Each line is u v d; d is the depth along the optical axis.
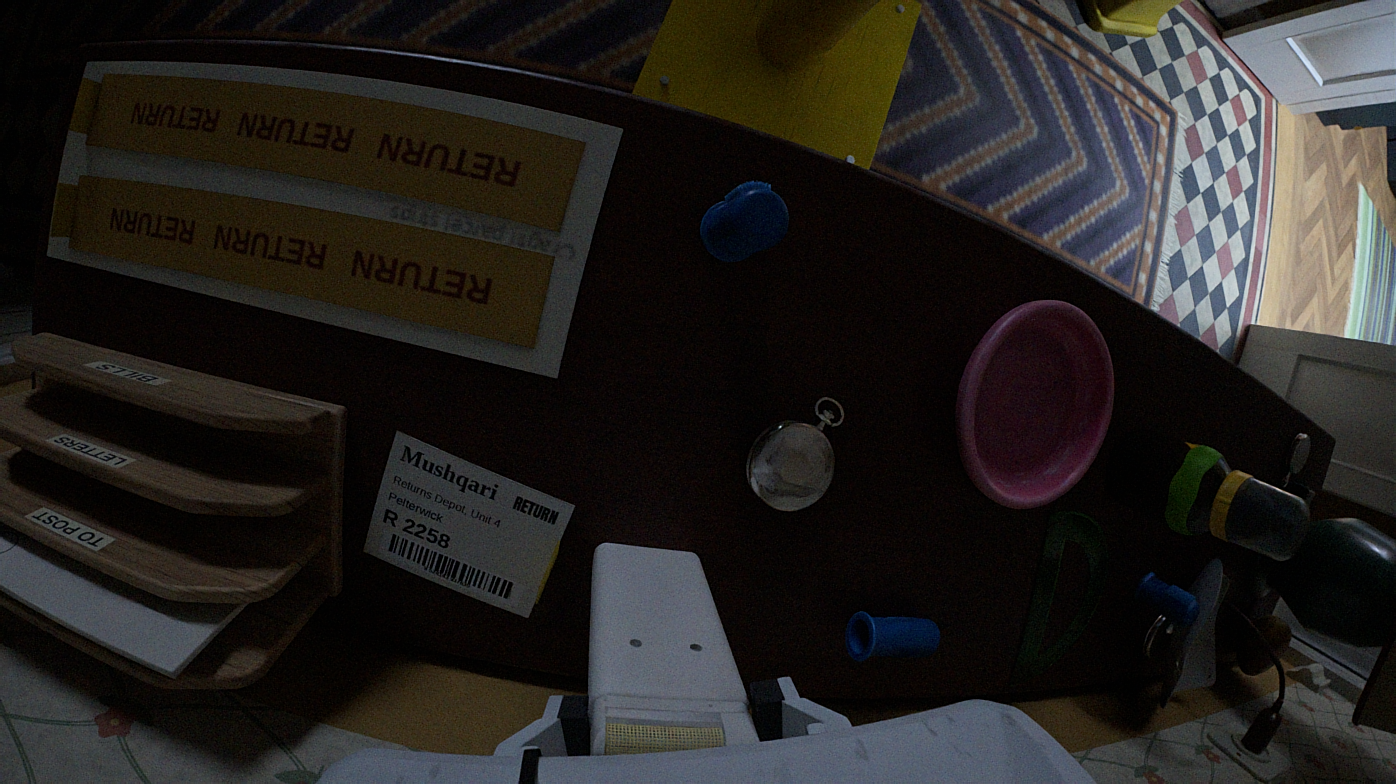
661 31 0.929
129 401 0.172
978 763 0.108
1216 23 1.122
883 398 0.288
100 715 0.139
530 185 0.235
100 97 0.172
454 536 0.266
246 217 0.212
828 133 1.024
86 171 0.182
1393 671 0.199
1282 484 0.391
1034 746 0.105
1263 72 1.140
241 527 0.216
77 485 0.179
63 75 0.661
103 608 0.142
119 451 0.175
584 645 0.292
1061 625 0.358
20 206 0.708
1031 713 0.361
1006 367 0.288
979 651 0.345
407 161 0.222
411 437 0.252
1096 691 0.402
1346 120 1.170
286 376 0.235
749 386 0.275
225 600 0.172
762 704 0.164
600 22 0.918
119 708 0.149
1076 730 0.339
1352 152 1.382
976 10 1.015
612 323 0.258
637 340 0.261
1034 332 0.286
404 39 0.858
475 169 0.229
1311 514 0.434
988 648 0.347
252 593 0.180
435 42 0.872
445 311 0.241
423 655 0.289
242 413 0.192
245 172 0.207
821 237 0.264
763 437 0.270
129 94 0.178
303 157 0.211
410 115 0.217
